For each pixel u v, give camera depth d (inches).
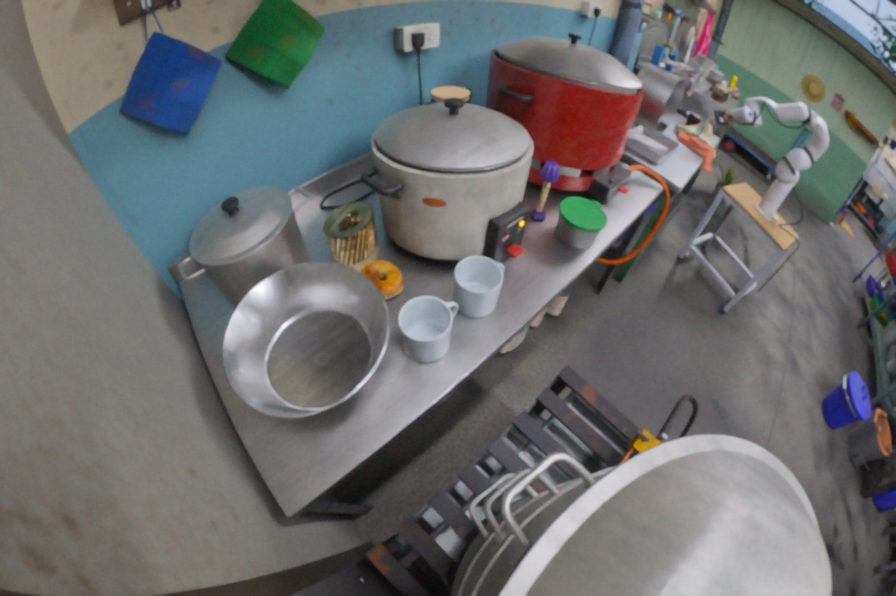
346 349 23.57
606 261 48.04
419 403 21.71
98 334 10.28
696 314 57.11
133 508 6.73
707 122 47.92
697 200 81.94
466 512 25.71
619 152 31.54
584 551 6.24
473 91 39.50
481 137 21.12
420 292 26.84
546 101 26.47
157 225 22.41
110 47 9.73
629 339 53.41
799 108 27.75
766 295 61.70
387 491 39.40
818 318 58.64
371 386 22.24
